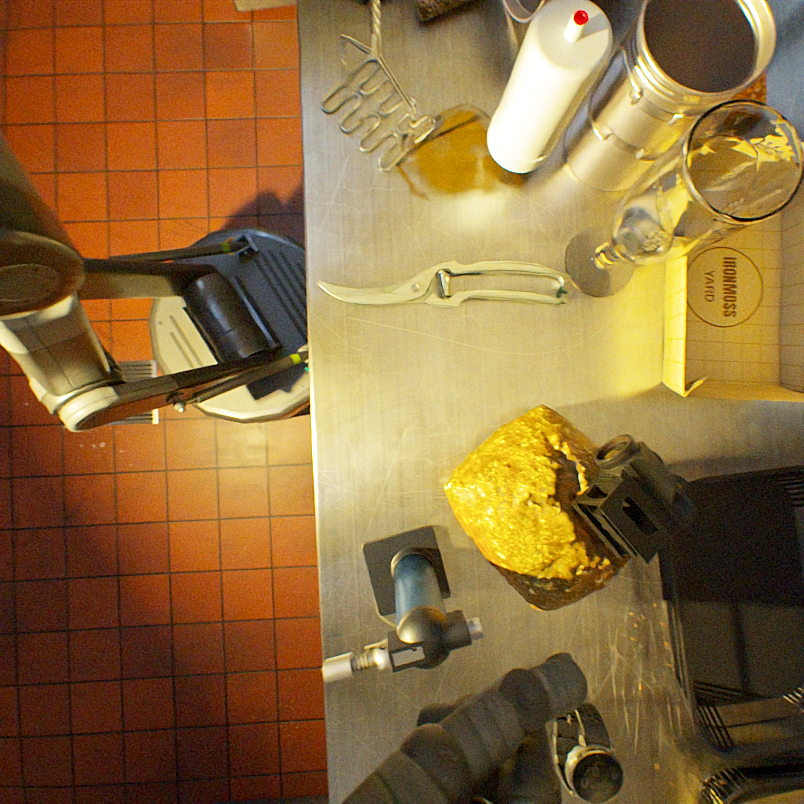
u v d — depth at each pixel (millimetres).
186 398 893
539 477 356
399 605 326
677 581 390
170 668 1340
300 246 1138
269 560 1359
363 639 427
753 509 439
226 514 1358
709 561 437
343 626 427
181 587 1348
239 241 1098
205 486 1358
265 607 1354
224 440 1364
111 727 1329
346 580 428
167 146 1383
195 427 1362
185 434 1361
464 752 122
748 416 446
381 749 425
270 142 1394
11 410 1345
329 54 442
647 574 438
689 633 434
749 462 445
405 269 439
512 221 443
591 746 368
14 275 367
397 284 431
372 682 426
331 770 423
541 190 445
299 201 1392
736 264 450
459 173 442
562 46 307
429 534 427
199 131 1388
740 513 439
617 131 369
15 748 1318
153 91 1387
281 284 1130
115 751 1328
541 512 350
